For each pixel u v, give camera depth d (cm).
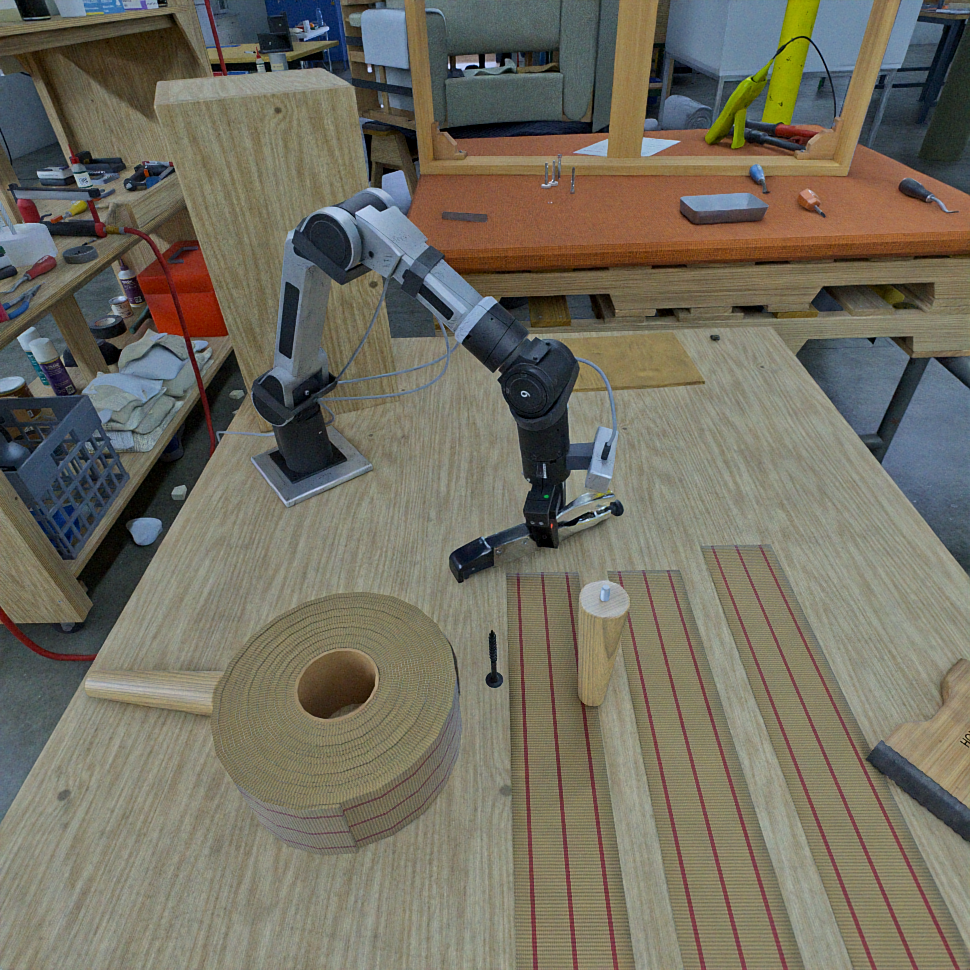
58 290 148.4
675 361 115.0
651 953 47.0
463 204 148.2
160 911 50.3
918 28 1111.9
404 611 61.5
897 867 50.7
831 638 68.1
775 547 78.8
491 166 167.3
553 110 422.4
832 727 60.0
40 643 162.8
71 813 56.6
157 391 199.6
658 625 70.0
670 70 684.6
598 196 149.2
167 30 223.2
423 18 155.0
